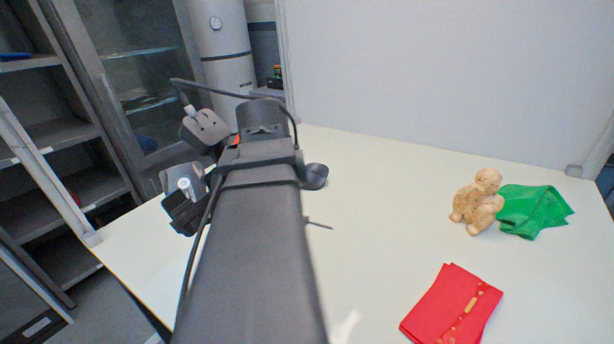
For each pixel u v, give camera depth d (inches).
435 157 33.61
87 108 46.94
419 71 32.53
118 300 54.06
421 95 33.75
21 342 44.64
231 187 6.39
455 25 28.37
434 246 21.24
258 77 89.20
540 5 24.16
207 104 61.77
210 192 13.73
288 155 7.62
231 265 4.06
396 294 17.89
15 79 51.61
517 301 16.93
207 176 13.10
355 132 41.99
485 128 31.49
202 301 3.49
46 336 47.65
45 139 46.66
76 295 55.69
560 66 25.35
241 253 4.28
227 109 73.56
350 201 26.95
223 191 6.40
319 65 39.84
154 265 21.36
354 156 35.21
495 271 18.91
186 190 15.52
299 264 3.97
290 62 42.49
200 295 3.59
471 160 32.41
